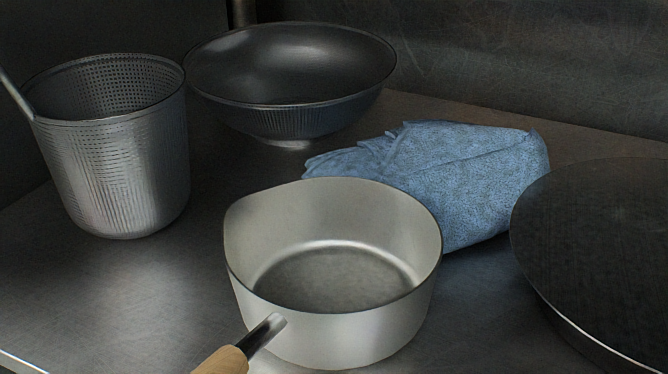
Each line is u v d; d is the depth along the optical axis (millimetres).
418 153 603
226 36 778
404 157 605
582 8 788
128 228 588
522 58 855
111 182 508
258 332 386
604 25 787
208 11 887
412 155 604
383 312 404
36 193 638
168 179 538
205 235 577
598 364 433
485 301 502
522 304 498
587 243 470
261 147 709
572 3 791
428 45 907
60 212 610
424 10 883
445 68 914
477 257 546
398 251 530
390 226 528
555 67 841
